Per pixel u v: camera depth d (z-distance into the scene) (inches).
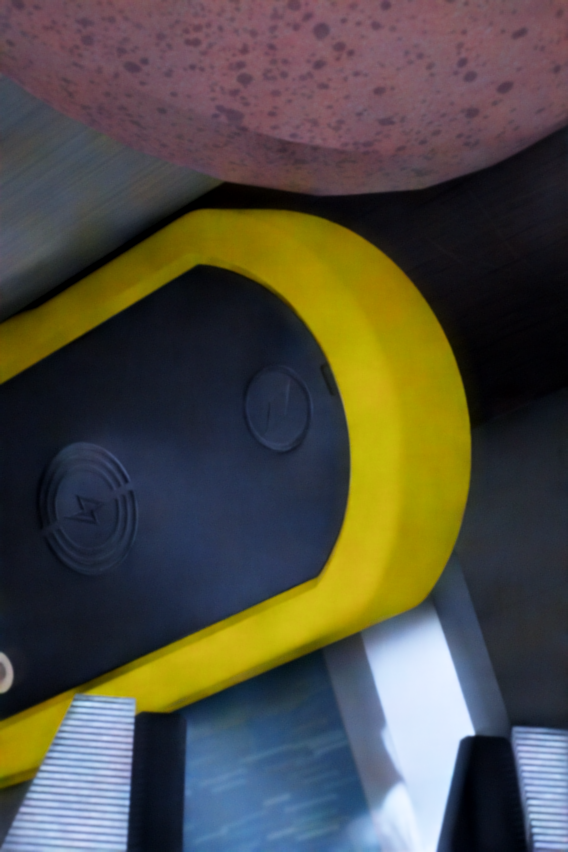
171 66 6.57
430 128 6.82
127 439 11.88
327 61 6.49
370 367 10.77
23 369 12.31
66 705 12.22
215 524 11.54
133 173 11.17
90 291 11.85
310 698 12.84
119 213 11.57
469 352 14.55
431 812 12.08
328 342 10.86
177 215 11.98
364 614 11.08
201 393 11.52
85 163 10.98
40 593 12.40
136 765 2.92
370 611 11.11
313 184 7.20
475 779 2.97
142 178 11.24
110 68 6.64
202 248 11.32
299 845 12.87
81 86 6.79
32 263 11.94
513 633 16.58
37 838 2.72
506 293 13.72
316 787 12.81
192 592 11.68
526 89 6.82
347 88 6.59
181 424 11.63
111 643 12.08
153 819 2.83
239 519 11.43
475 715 12.03
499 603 16.73
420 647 12.15
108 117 6.96
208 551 11.58
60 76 6.79
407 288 11.37
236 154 6.95
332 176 7.07
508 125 6.98
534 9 6.55
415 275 13.24
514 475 16.88
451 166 7.13
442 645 12.07
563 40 6.73
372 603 11.05
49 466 12.28
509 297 13.79
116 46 6.55
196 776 13.31
